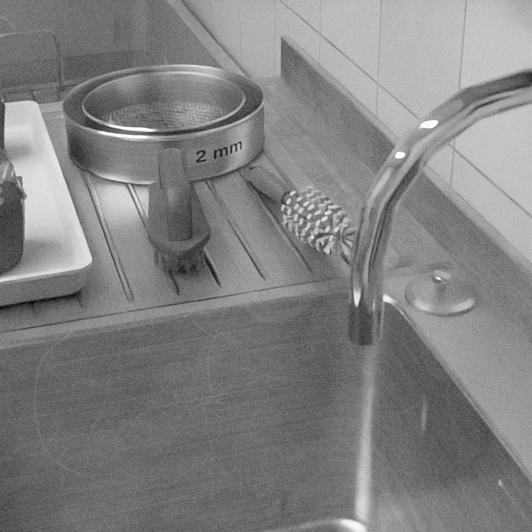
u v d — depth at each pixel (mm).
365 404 1034
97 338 935
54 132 1354
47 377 940
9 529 1007
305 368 1012
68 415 965
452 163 1028
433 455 915
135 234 1101
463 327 921
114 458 1001
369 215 600
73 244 1045
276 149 1287
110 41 2359
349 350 1012
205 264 1033
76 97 1324
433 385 898
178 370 974
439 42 1012
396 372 978
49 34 2315
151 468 1019
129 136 1177
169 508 1048
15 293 968
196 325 957
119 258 1054
